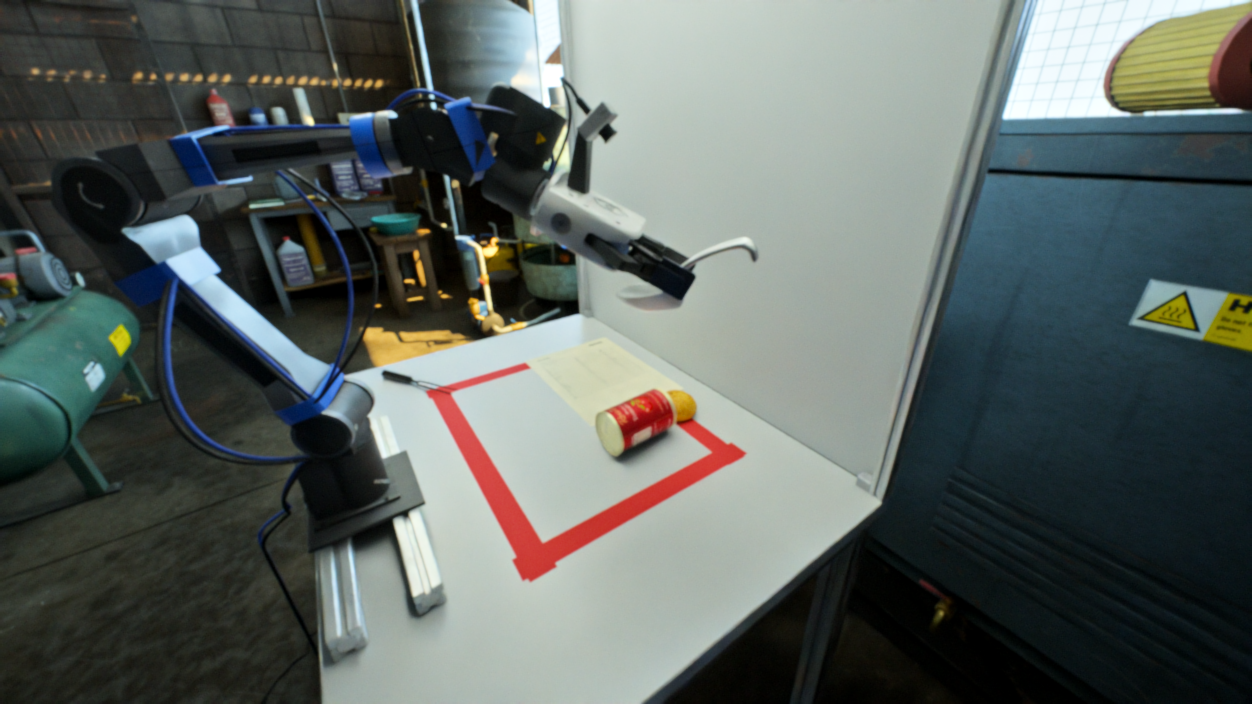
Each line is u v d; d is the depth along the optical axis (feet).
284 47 11.033
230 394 8.143
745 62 2.067
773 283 2.256
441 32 10.176
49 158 9.538
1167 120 1.995
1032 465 2.687
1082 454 2.483
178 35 10.002
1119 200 2.127
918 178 1.604
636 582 1.665
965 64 1.416
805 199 1.992
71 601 4.569
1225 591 2.181
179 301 1.434
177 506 5.703
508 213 15.621
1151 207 2.054
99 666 4.002
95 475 5.811
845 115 1.758
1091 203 2.204
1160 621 2.403
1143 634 2.474
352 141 1.354
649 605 1.584
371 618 1.564
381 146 1.353
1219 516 2.132
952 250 1.516
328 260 12.998
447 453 2.355
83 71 9.426
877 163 1.705
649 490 2.083
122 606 4.506
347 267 1.534
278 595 4.569
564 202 1.398
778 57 1.927
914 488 3.331
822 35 1.753
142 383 7.825
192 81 10.349
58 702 3.757
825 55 1.763
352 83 12.020
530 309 11.680
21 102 9.114
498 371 3.143
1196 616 2.276
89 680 3.901
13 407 4.903
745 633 1.672
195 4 10.011
